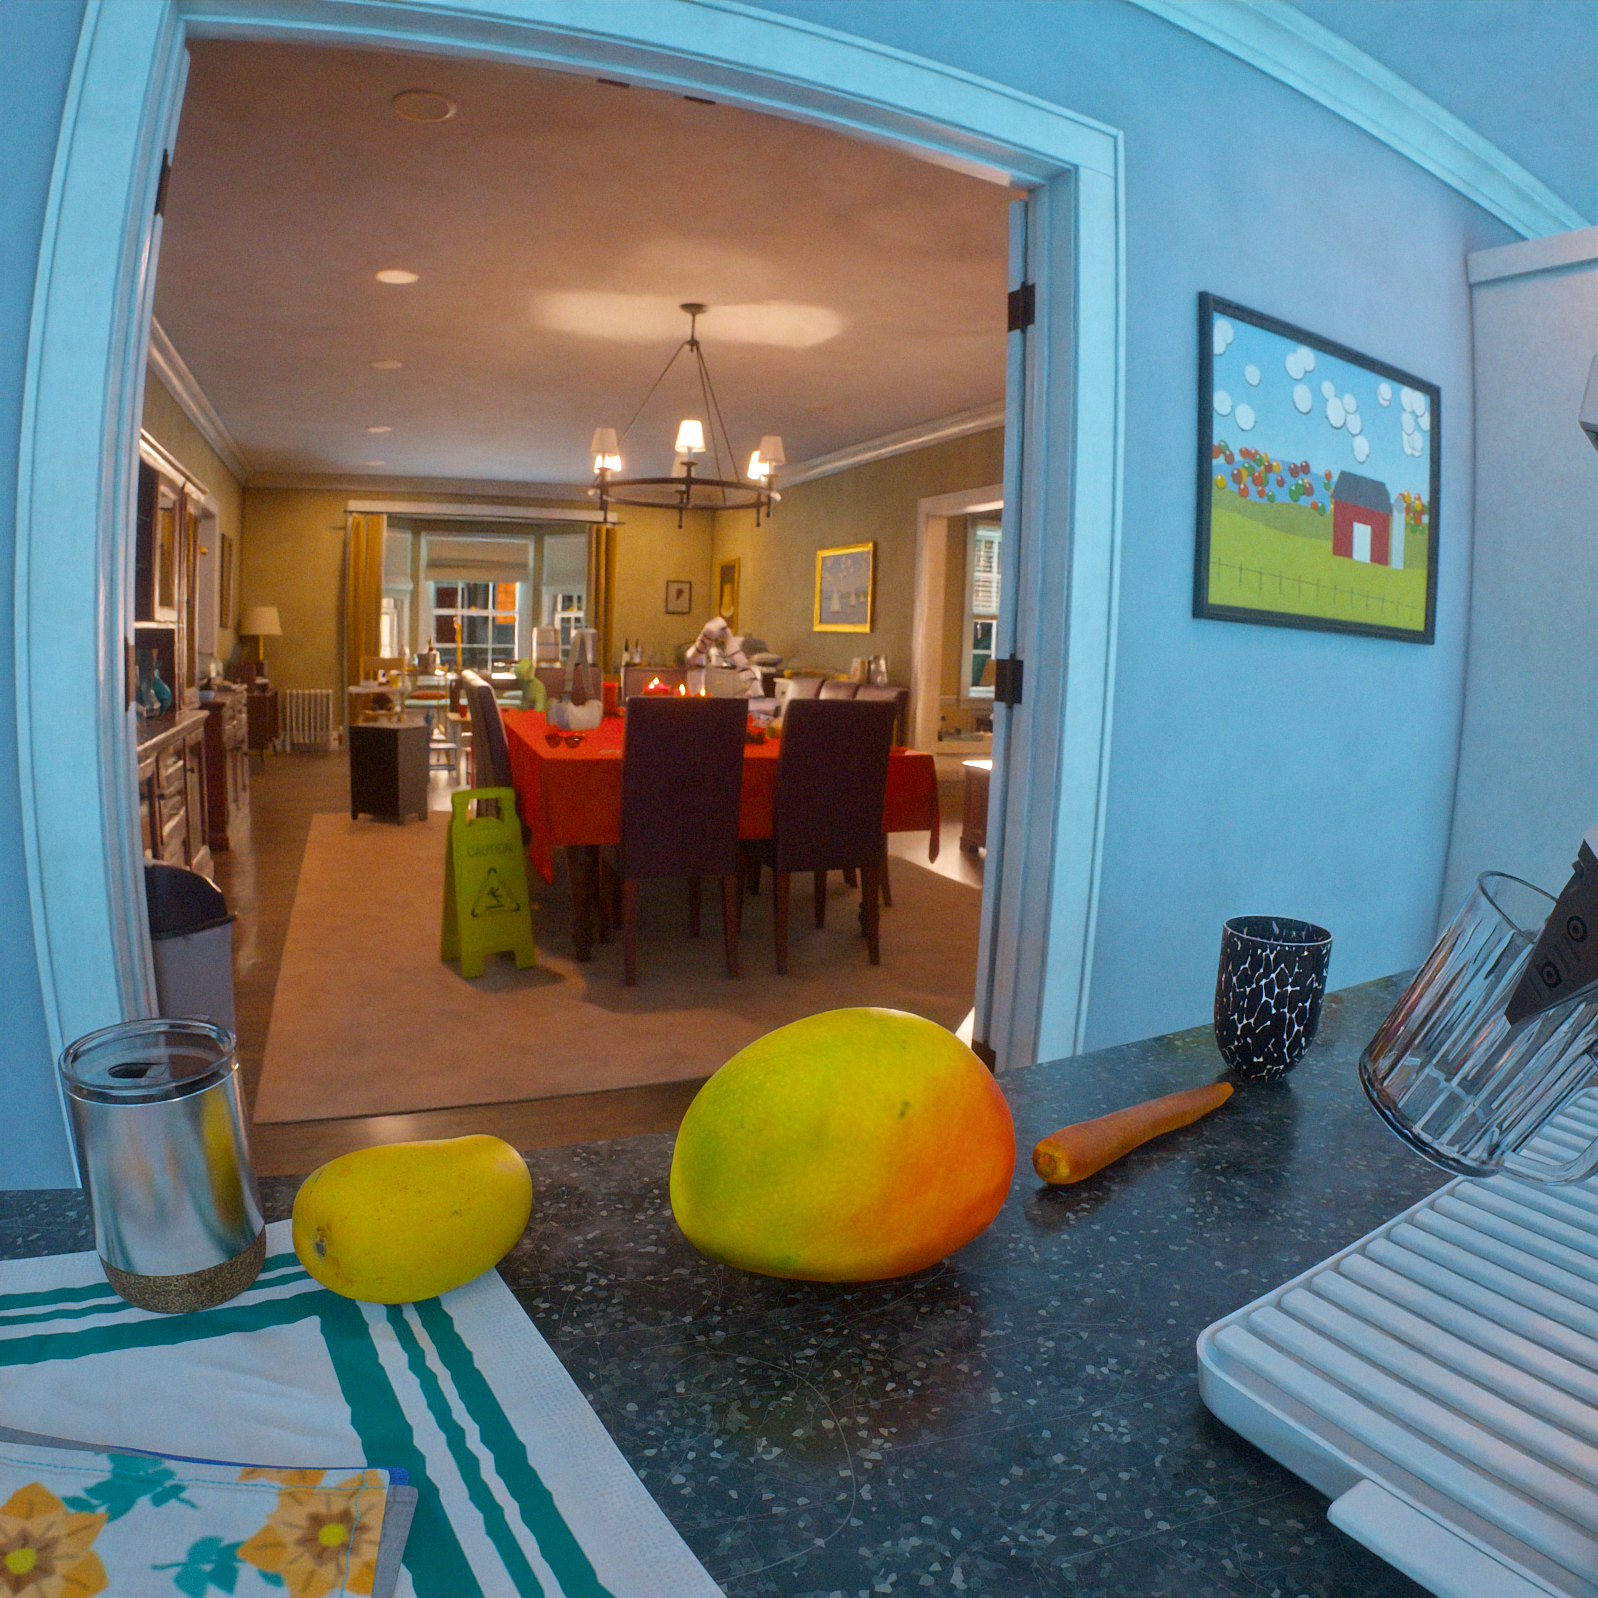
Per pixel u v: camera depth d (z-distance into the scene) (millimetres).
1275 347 2027
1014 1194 477
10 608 1105
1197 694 2039
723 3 1384
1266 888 2224
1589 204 2400
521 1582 232
